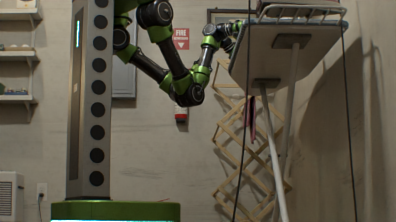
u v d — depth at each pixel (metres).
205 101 4.373
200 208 4.248
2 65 4.370
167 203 2.606
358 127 2.315
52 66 4.380
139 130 4.324
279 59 2.697
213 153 4.314
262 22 2.264
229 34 2.960
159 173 4.279
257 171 4.302
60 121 4.316
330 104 2.753
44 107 4.329
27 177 4.244
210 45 2.946
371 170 2.148
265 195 4.276
